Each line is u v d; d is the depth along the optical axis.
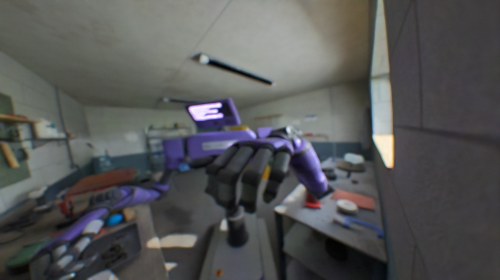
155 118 3.340
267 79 1.840
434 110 0.136
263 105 3.795
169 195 2.322
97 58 1.050
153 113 3.309
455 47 0.096
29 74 1.085
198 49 1.071
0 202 0.673
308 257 0.689
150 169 3.225
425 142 0.161
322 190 0.563
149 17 0.722
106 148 2.663
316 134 2.832
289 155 0.231
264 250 0.997
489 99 0.072
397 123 0.308
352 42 1.101
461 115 0.096
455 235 0.102
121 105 2.686
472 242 0.084
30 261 0.296
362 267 0.608
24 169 0.830
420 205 0.176
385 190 0.532
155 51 1.043
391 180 0.400
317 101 2.715
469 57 0.084
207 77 1.667
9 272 0.382
